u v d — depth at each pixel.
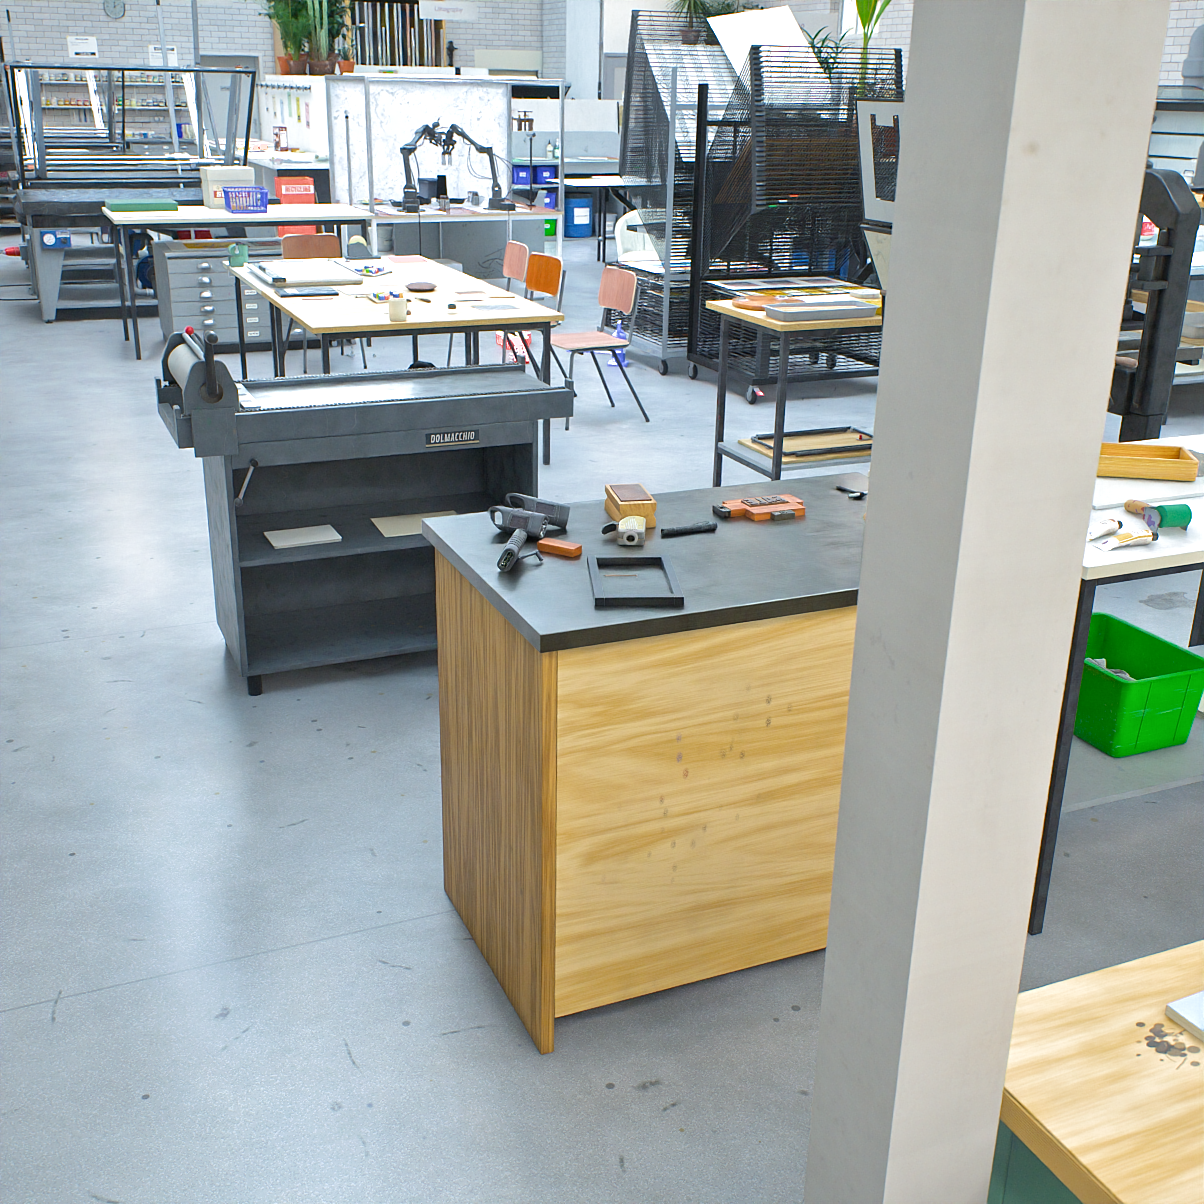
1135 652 3.449
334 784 3.667
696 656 2.490
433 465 4.646
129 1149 2.416
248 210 9.162
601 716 2.451
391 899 3.159
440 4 19.196
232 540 3.978
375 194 10.743
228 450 3.874
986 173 0.923
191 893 3.169
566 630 2.329
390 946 2.988
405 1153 2.416
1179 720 3.258
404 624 4.512
